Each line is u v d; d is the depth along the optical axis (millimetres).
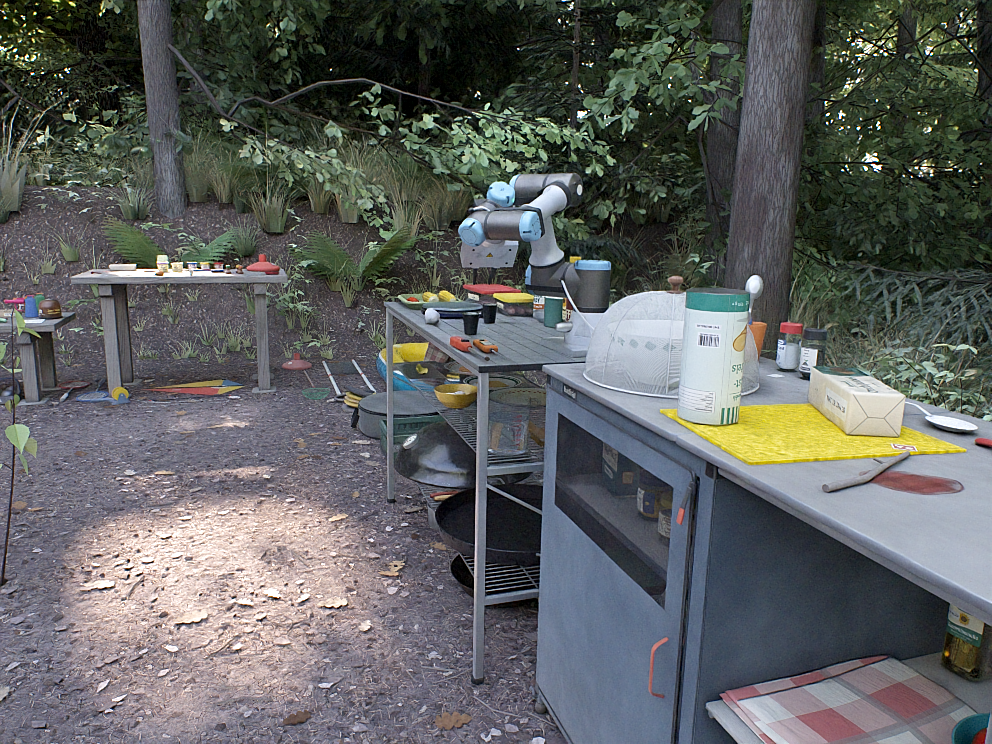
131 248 5805
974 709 1054
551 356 1746
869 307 5641
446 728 1622
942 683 1112
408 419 3599
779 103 3778
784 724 990
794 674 1113
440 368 2838
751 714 1015
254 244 6360
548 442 1538
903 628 1164
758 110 3828
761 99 3811
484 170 6162
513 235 1547
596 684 1360
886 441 1033
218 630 1985
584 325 1795
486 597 1755
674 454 1078
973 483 884
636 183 6350
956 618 1124
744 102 3923
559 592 1510
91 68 9834
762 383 1409
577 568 1421
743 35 9398
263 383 4648
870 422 1046
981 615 628
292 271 6072
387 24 8133
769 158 3832
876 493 844
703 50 5289
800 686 1080
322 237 6057
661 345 1276
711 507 995
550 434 1525
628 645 1229
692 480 1026
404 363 2803
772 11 3722
